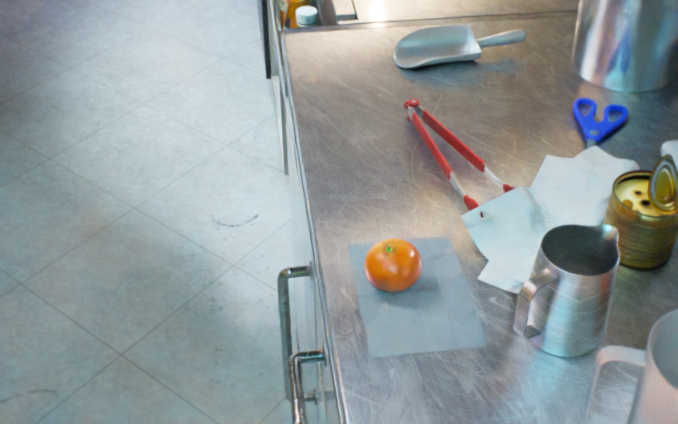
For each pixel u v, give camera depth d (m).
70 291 2.195
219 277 2.238
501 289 0.950
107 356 2.026
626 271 0.972
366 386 0.843
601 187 1.067
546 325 0.858
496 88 1.281
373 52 1.366
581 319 0.840
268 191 2.522
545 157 1.144
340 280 0.960
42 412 1.898
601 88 1.282
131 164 2.625
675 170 0.950
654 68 1.245
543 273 0.823
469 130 1.194
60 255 2.302
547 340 0.867
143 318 2.123
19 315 2.128
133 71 3.062
